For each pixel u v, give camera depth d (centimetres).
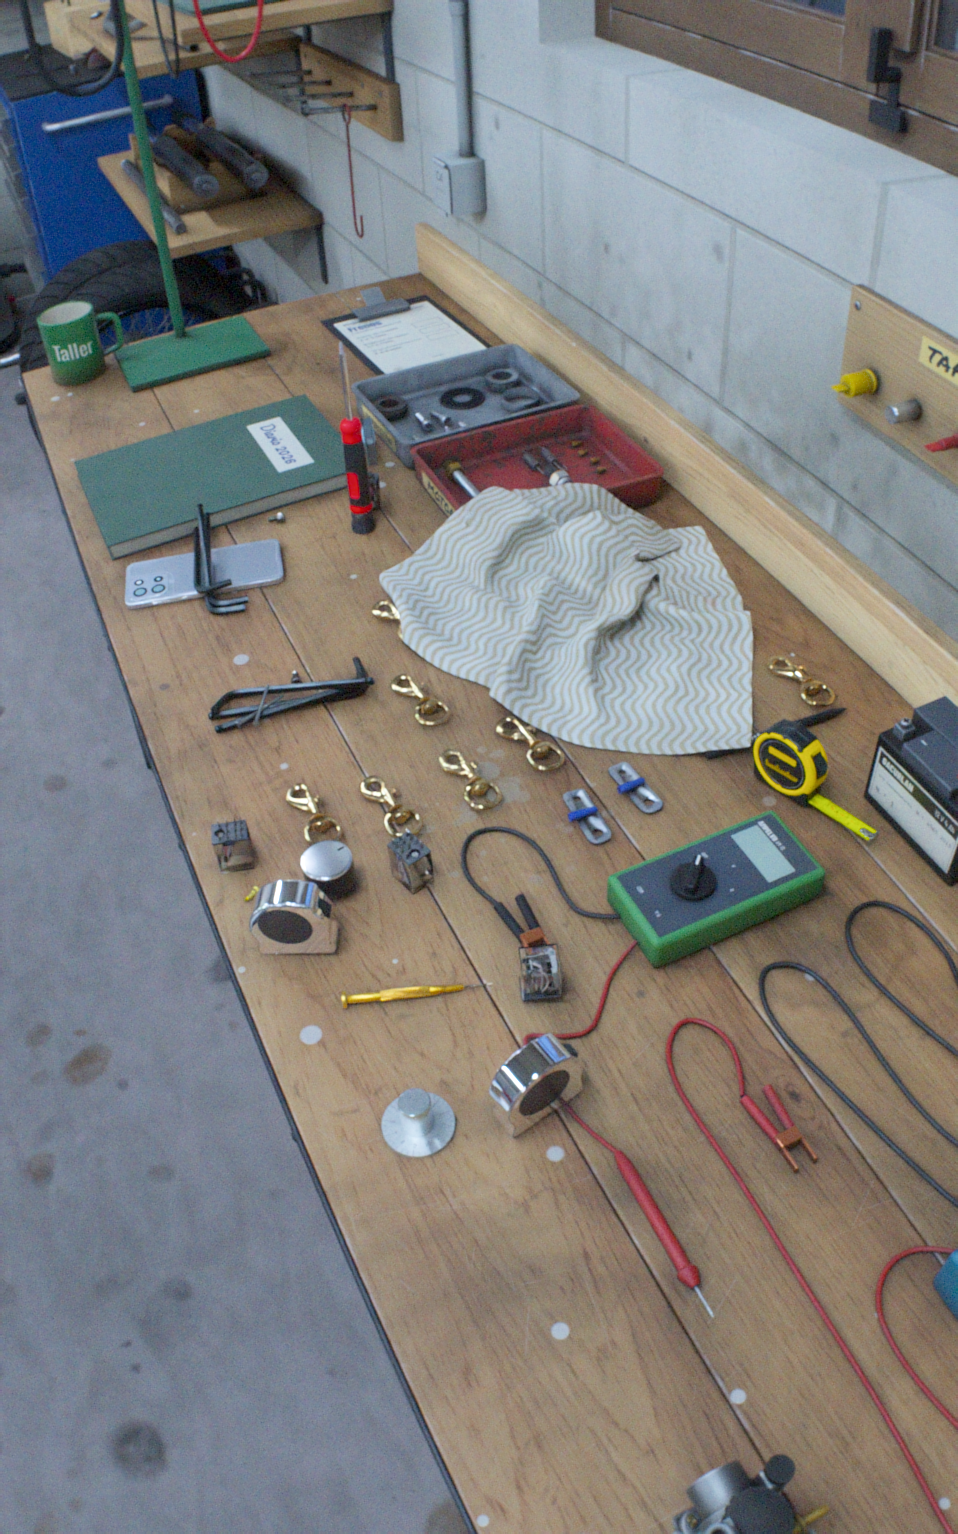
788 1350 65.9
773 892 86.3
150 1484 137.3
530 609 114.1
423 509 130.4
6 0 340.3
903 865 91.8
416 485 134.0
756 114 100.5
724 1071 79.8
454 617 115.6
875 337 92.5
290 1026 84.0
